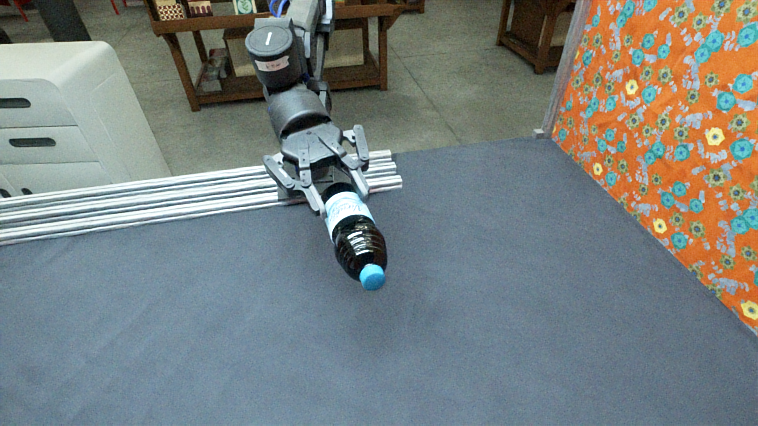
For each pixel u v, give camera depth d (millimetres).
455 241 645
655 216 638
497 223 676
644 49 611
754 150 477
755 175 480
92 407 448
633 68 637
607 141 719
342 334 517
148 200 708
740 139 491
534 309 542
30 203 715
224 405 449
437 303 552
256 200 702
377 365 483
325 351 499
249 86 3007
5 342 513
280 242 649
